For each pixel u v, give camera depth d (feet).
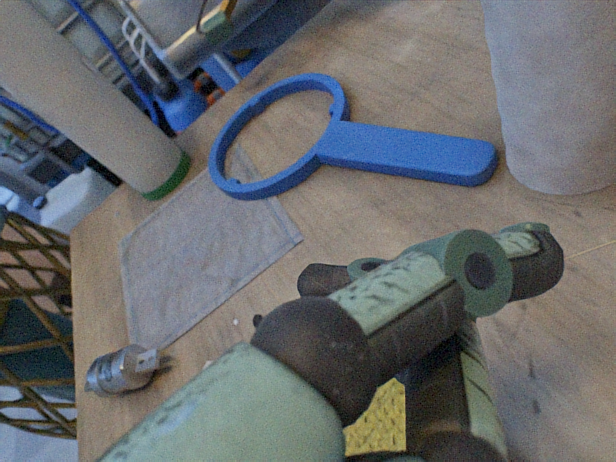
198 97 5.072
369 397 0.168
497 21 0.486
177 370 0.880
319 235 0.884
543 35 0.457
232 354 0.164
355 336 0.167
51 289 1.674
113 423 0.890
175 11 2.596
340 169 0.964
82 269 1.325
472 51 0.955
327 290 0.327
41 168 6.314
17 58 0.935
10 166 9.489
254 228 1.000
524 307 0.602
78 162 6.554
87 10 5.487
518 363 0.567
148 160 1.216
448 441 0.173
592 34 0.438
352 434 0.584
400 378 0.320
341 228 0.863
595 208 0.627
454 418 0.182
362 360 0.165
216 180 1.126
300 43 1.412
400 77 1.036
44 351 2.023
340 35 1.303
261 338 0.171
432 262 0.199
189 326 0.930
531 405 0.534
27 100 1.015
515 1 0.443
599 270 0.579
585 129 0.542
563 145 0.577
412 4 1.190
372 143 0.896
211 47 1.889
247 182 1.119
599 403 0.501
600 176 0.617
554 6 0.423
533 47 0.474
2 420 1.828
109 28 5.714
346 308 0.179
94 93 1.065
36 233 5.942
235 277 0.941
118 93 1.139
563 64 0.473
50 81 0.990
